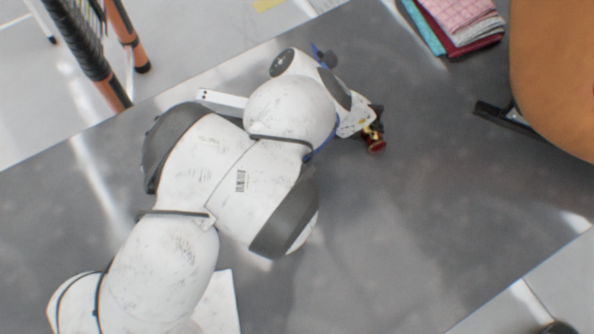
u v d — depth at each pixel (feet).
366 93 4.028
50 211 3.561
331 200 3.663
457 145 3.873
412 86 4.068
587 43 2.726
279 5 7.481
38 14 6.750
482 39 4.165
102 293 1.781
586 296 5.946
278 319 3.326
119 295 1.643
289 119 1.751
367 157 3.808
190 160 1.620
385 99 4.012
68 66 6.946
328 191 3.690
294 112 1.752
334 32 4.251
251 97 1.821
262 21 7.356
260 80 4.042
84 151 3.749
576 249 6.167
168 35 7.204
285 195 1.636
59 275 3.389
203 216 1.615
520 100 3.375
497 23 4.212
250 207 1.607
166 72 6.961
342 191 3.694
